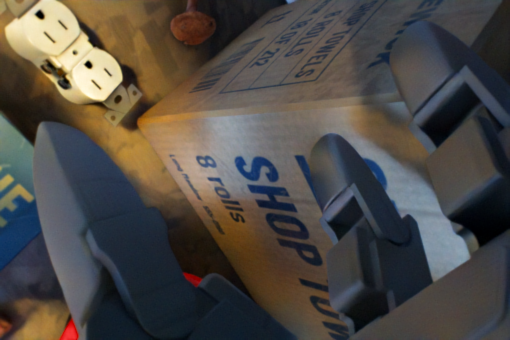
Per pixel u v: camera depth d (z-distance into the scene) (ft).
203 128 1.072
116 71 1.118
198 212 1.386
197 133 1.102
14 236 0.764
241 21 1.523
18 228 0.768
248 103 0.954
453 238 0.811
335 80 0.835
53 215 0.316
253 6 1.559
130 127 1.257
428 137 0.500
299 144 0.896
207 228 1.422
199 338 0.270
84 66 1.067
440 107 0.488
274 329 0.304
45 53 1.016
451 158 0.433
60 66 1.041
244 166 1.066
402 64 0.525
